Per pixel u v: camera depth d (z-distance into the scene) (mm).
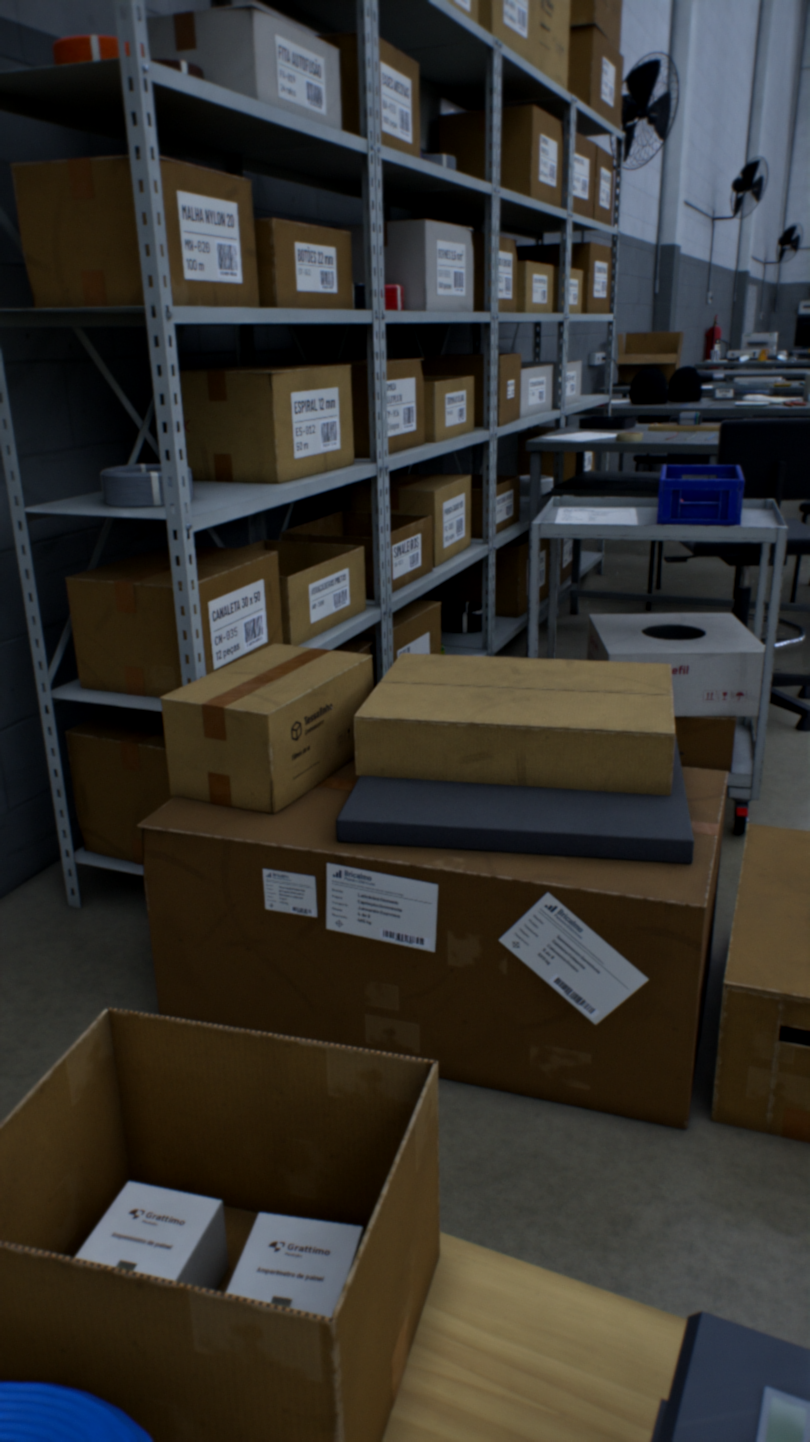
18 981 2241
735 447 3215
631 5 7343
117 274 2030
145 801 2390
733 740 2763
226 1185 1171
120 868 2445
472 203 3997
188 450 2599
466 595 4553
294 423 2557
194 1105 1145
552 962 1761
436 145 4127
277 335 3475
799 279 19525
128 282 2028
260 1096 1114
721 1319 805
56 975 2259
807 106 18654
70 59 1960
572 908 1717
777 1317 1456
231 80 2240
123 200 1978
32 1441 754
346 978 1914
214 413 2536
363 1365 859
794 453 3215
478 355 4165
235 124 2400
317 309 2484
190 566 2112
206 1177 1175
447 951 1824
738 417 5048
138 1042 1136
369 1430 893
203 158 2694
